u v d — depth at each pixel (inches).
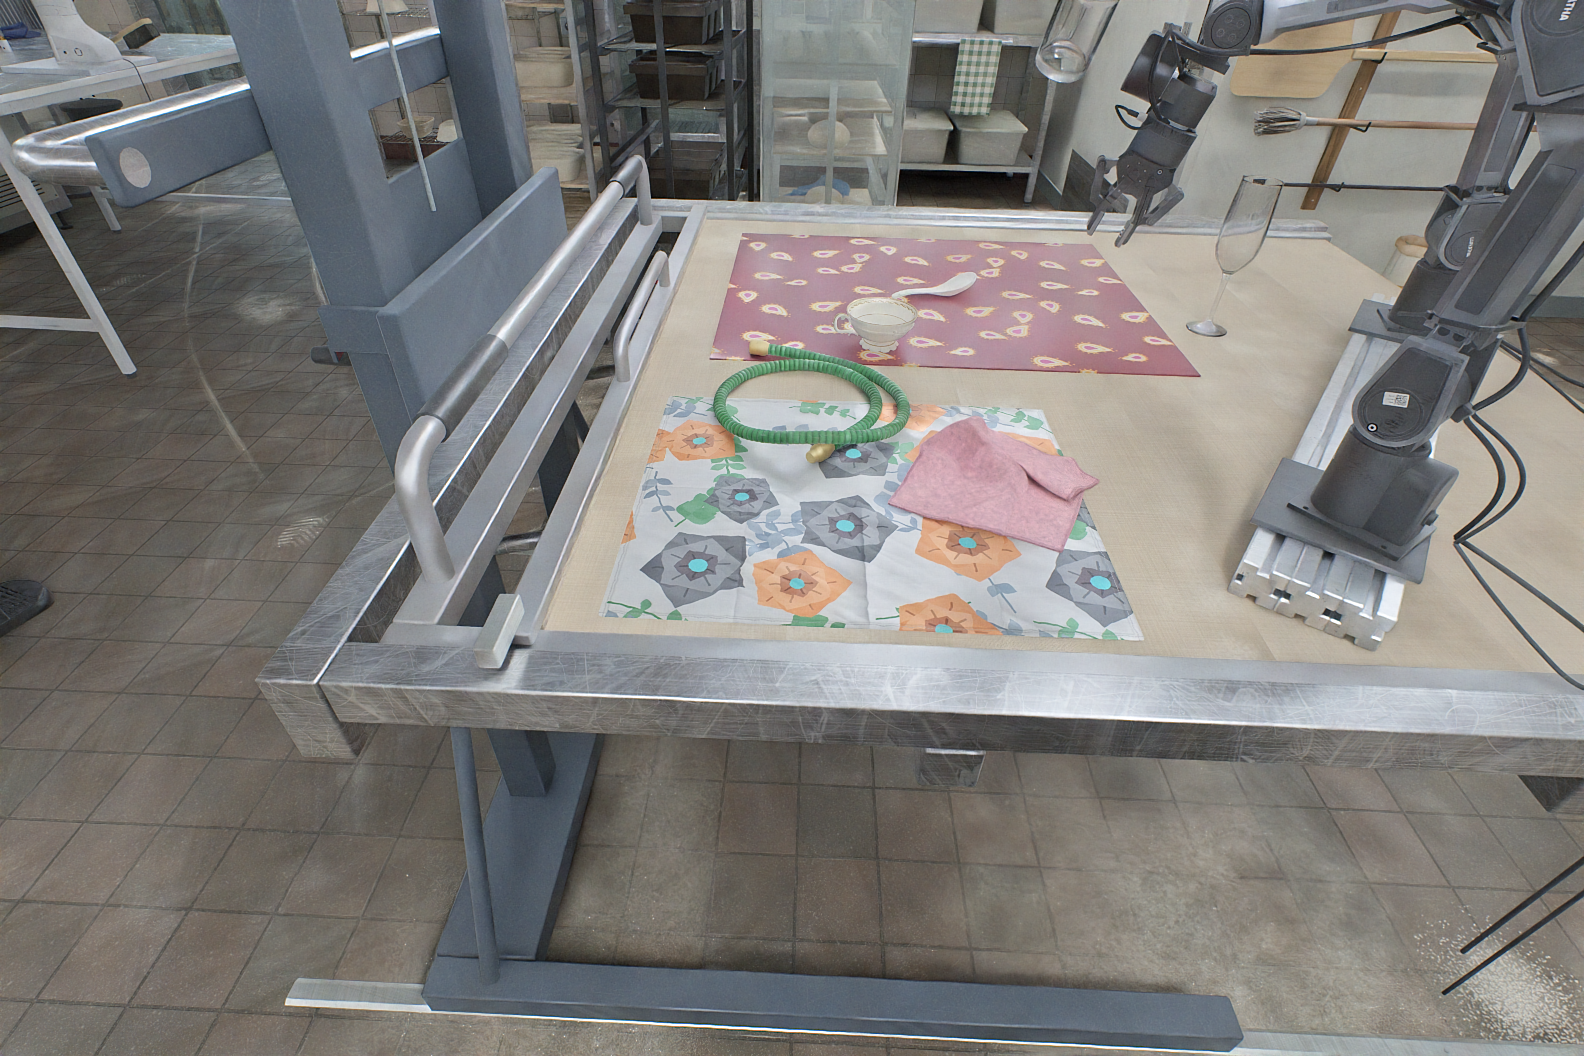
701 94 103.42
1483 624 26.95
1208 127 123.34
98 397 107.14
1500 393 24.37
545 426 35.88
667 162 104.41
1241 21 37.15
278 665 23.63
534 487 92.34
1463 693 23.66
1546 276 135.86
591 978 46.41
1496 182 37.46
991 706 22.92
